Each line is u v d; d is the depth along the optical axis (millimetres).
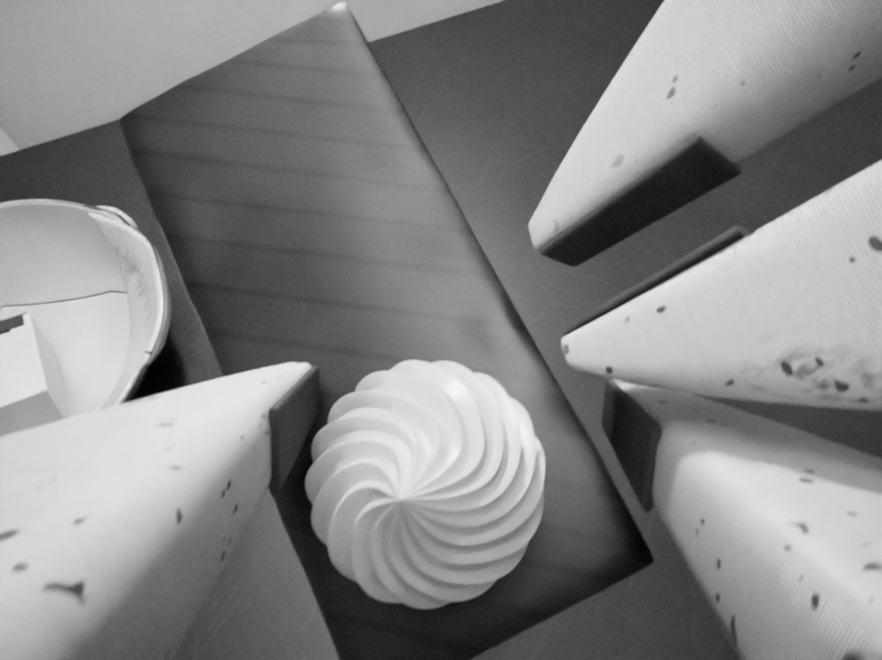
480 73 643
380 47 663
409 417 94
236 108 130
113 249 497
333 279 120
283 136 128
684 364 74
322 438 101
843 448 76
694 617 417
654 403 93
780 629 52
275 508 453
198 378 499
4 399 405
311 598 426
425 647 104
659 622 416
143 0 717
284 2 780
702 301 73
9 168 598
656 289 78
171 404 81
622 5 686
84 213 495
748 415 88
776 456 71
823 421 475
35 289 520
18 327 461
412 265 119
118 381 481
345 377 116
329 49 131
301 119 128
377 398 97
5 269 514
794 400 67
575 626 416
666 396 97
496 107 622
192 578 60
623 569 104
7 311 516
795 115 77
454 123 614
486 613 105
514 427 96
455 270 118
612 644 411
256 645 414
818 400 65
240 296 121
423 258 119
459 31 672
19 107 763
